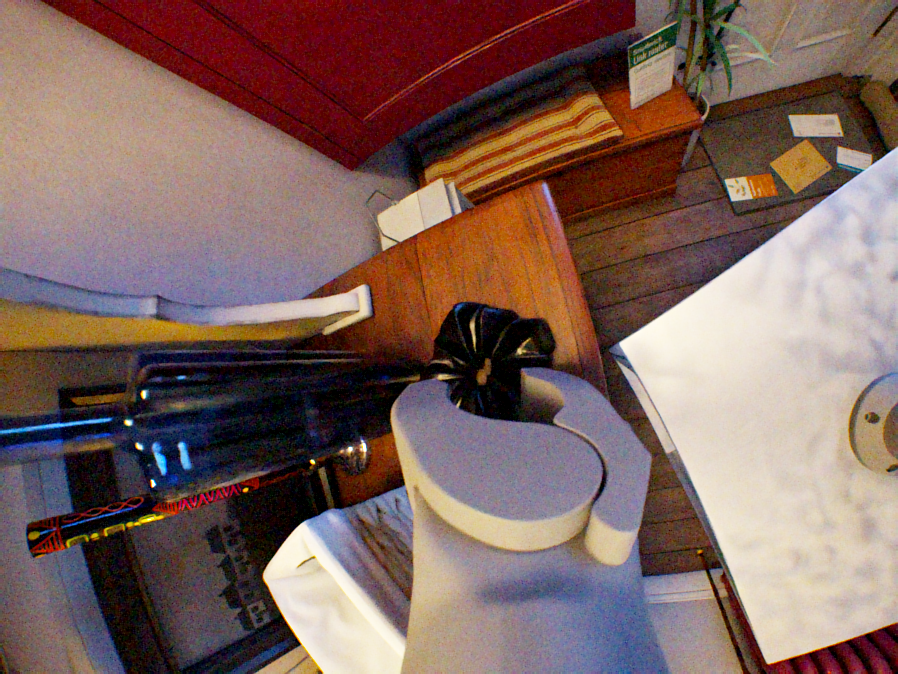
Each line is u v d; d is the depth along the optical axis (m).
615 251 1.090
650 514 1.020
